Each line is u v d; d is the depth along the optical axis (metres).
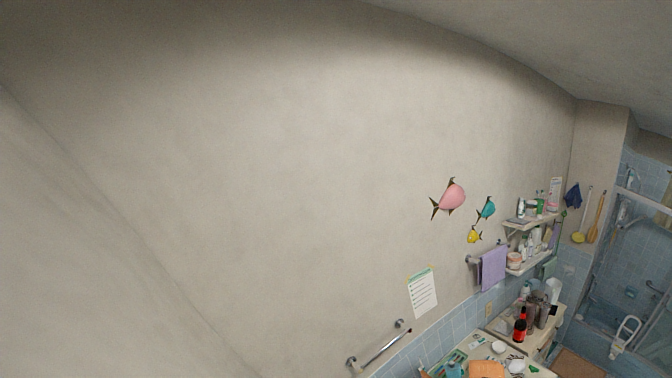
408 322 0.961
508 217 1.052
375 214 0.550
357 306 0.705
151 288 0.117
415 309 0.948
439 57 0.239
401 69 0.230
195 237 0.193
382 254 0.662
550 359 2.400
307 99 0.174
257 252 0.349
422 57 0.220
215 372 0.265
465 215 0.829
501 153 0.712
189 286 0.232
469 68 0.310
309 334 0.607
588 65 0.267
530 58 0.305
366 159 0.406
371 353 0.882
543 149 0.860
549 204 1.124
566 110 0.711
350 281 0.629
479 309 1.379
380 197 0.523
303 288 0.513
